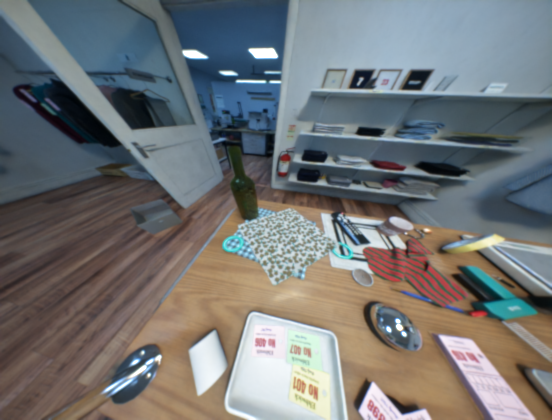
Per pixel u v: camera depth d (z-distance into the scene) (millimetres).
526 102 920
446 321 258
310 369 200
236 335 229
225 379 192
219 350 198
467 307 279
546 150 901
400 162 1442
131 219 1479
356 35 842
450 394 189
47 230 1306
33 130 1669
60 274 980
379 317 236
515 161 1016
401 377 200
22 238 1219
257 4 881
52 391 584
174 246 1217
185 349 214
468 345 222
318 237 416
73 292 891
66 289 903
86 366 644
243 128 3549
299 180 1621
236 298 274
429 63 872
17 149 1606
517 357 222
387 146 1338
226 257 349
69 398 572
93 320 780
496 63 820
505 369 211
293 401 177
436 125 976
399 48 848
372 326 239
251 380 190
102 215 1513
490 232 1041
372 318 242
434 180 1531
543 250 383
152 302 864
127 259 1096
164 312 251
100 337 725
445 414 176
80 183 2085
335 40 874
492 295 292
